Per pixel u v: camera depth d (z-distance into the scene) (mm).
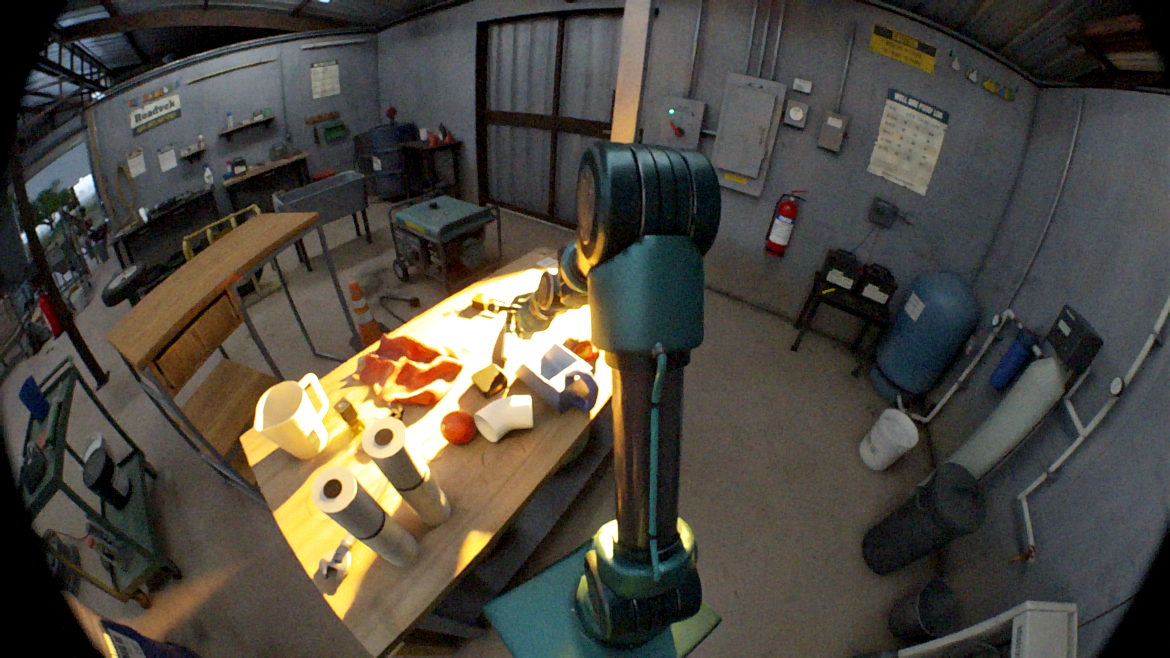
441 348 823
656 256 250
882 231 1918
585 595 387
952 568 801
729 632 882
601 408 760
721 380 2020
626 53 854
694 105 2146
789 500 1362
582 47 2576
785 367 2149
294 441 478
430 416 677
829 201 2053
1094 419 333
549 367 834
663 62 2187
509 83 3130
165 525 584
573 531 1232
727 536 1231
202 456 822
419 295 2439
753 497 1386
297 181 3509
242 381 1003
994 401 1077
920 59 1254
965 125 1262
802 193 2136
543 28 2638
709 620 426
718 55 1972
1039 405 599
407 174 3729
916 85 1357
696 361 2144
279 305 2122
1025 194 1056
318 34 2781
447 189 3771
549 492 1166
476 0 2599
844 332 2382
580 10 2302
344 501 288
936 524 746
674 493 297
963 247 1585
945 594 662
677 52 2099
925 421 1633
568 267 493
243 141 2595
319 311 2140
